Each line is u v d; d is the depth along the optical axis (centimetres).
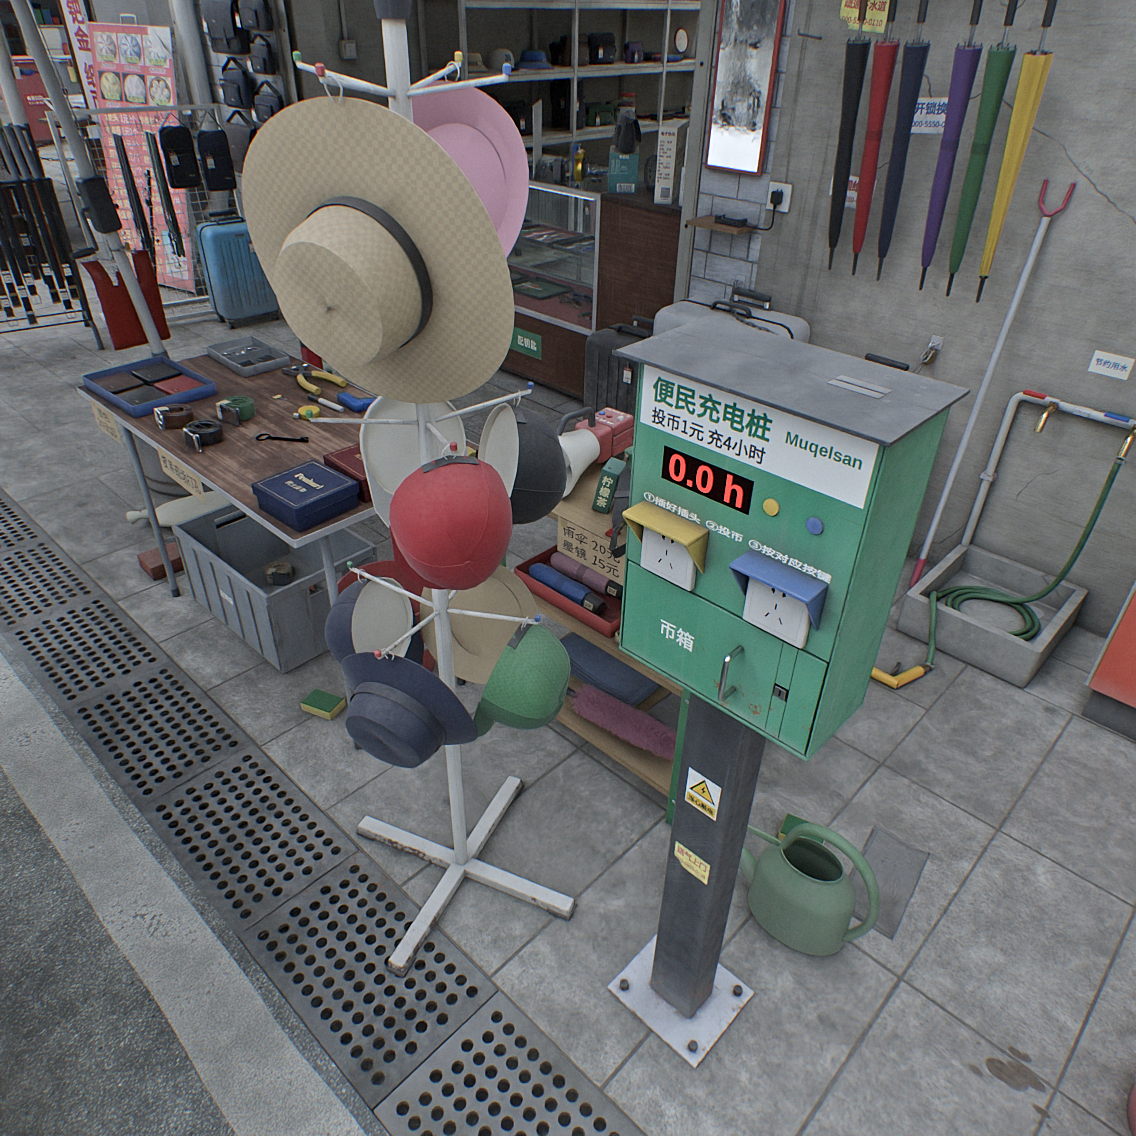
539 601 206.0
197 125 505.5
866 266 272.2
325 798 207.5
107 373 236.2
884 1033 163.0
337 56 481.0
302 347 295.0
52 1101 150.4
